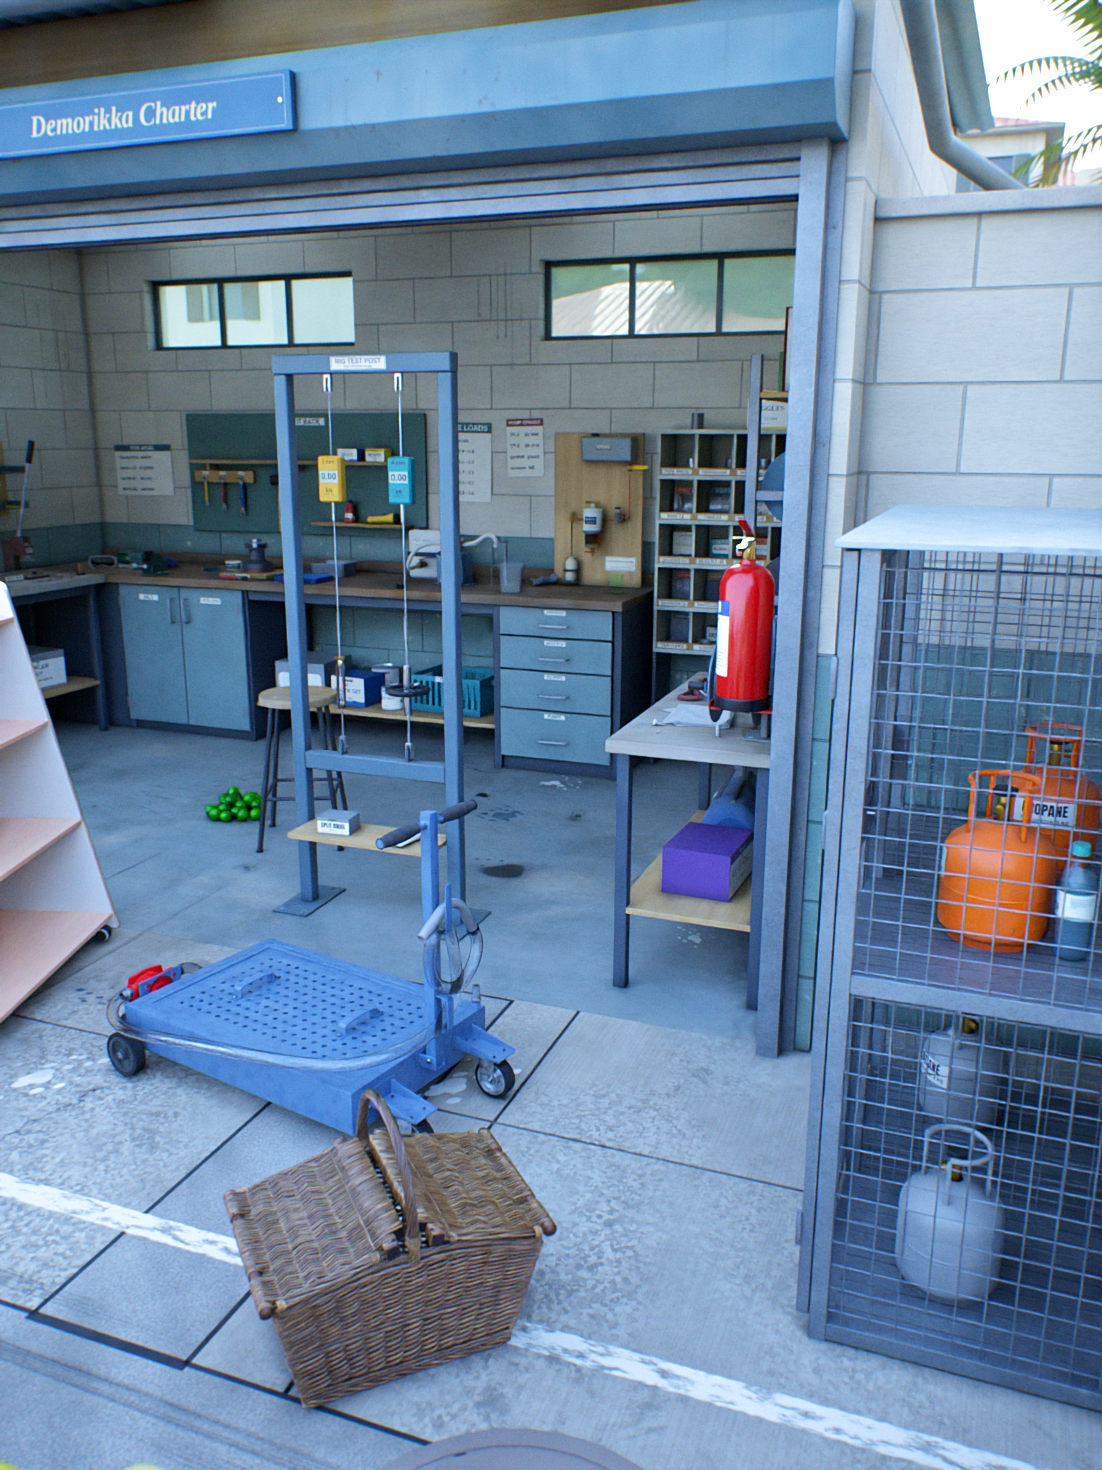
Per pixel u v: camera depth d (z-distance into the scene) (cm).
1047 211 285.2
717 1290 239.4
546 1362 220.7
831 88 250.7
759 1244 253.0
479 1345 222.5
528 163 297.3
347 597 621.9
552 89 269.6
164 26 329.8
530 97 271.8
